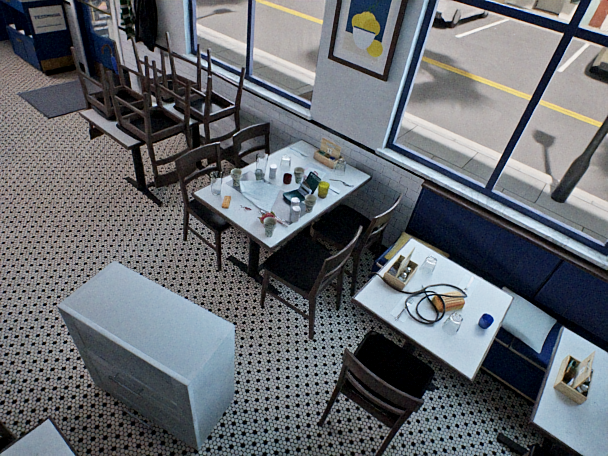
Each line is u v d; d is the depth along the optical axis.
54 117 4.456
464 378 1.834
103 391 2.267
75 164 3.851
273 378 2.475
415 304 2.115
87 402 2.208
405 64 2.523
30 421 2.088
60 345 2.439
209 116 3.239
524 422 2.465
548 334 2.437
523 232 2.481
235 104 3.421
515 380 2.484
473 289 2.257
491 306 2.179
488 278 2.822
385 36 2.506
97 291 1.886
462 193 2.645
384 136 2.869
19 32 5.097
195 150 2.867
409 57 2.505
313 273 2.583
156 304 1.878
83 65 5.376
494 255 2.673
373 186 3.145
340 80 2.887
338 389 2.057
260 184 2.742
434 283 2.255
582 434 1.680
